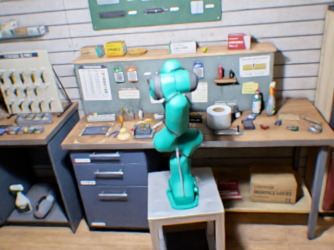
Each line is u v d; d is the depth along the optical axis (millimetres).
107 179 2131
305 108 2129
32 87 2266
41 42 2351
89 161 2080
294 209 2106
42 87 2256
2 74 2248
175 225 2408
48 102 2306
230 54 2025
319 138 1773
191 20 2128
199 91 2165
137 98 2249
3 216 2476
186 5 2088
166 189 1757
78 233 2429
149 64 2123
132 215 2253
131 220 2276
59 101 2290
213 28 2151
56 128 2164
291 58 2177
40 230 2497
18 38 2359
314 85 2242
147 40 2245
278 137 1824
